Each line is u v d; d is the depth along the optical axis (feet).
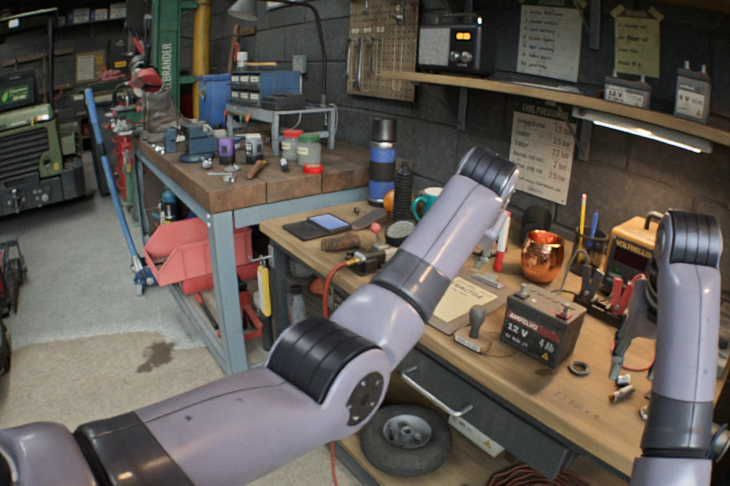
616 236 2.701
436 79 3.673
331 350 1.194
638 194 3.228
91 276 8.056
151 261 6.173
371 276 3.052
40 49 17.516
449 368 2.452
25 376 5.001
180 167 4.723
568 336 2.097
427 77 3.749
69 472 0.595
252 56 8.234
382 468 3.601
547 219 3.656
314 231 3.738
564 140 3.676
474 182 1.692
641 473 0.957
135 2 7.603
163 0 7.692
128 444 0.744
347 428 1.213
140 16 7.813
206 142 5.051
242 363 4.699
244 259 6.707
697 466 0.851
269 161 4.998
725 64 2.305
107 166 6.594
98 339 6.160
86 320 6.596
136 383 5.374
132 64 6.480
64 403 4.722
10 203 9.553
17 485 0.524
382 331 1.310
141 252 9.270
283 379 1.173
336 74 6.168
